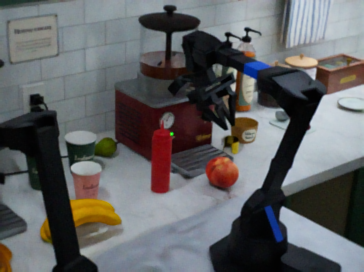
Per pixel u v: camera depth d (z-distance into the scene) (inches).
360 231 96.40
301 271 58.29
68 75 85.01
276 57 107.79
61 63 83.82
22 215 71.29
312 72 103.62
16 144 45.28
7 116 81.65
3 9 76.92
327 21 108.15
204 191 77.50
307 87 54.14
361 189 92.95
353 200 93.01
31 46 80.46
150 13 83.68
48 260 64.24
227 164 76.96
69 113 86.97
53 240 47.93
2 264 61.08
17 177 78.74
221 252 63.54
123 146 87.39
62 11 81.57
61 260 48.09
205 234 66.89
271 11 103.65
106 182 78.48
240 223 61.26
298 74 55.63
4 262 61.37
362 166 88.54
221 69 101.15
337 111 101.36
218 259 62.50
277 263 61.12
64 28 82.48
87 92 87.62
